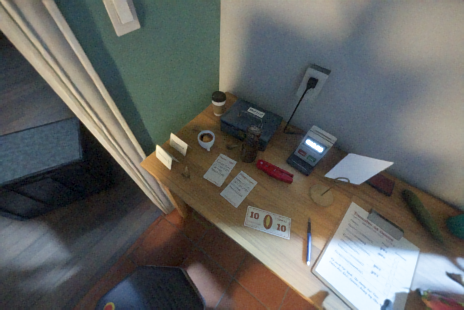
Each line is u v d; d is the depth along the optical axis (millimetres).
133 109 612
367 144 707
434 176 639
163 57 602
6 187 976
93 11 395
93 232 1230
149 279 898
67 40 376
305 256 540
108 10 412
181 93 768
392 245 564
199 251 1198
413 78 504
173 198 959
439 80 476
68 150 1093
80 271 1107
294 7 558
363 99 612
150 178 884
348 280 507
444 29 417
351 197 653
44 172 1028
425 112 537
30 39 341
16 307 1002
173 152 723
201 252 1195
